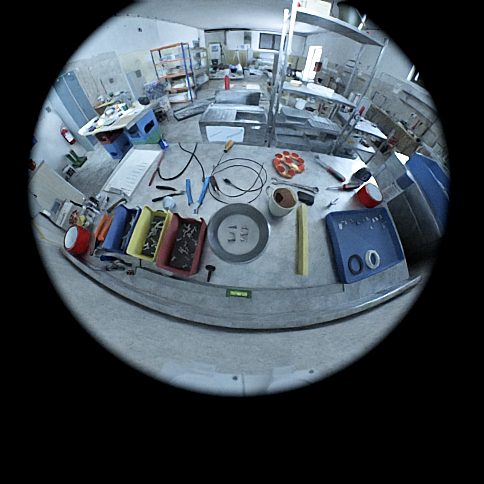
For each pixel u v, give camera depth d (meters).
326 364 0.074
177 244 0.351
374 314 0.165
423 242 0.299
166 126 2.402
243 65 8.426
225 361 0.106
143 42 2.621
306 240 0.347
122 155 1.822
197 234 0.373
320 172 0.555
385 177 0.623
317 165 0.582
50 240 0.278
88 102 1.569
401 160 0.500
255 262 0.344
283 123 1.390
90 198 0.390
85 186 1.477
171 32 3.648
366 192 0.426
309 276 0.312
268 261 0.345
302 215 0.395
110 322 0.110
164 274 0.304
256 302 0.277
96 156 1.936
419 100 1.098
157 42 3.215
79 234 0.290
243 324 0.207
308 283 0.300
